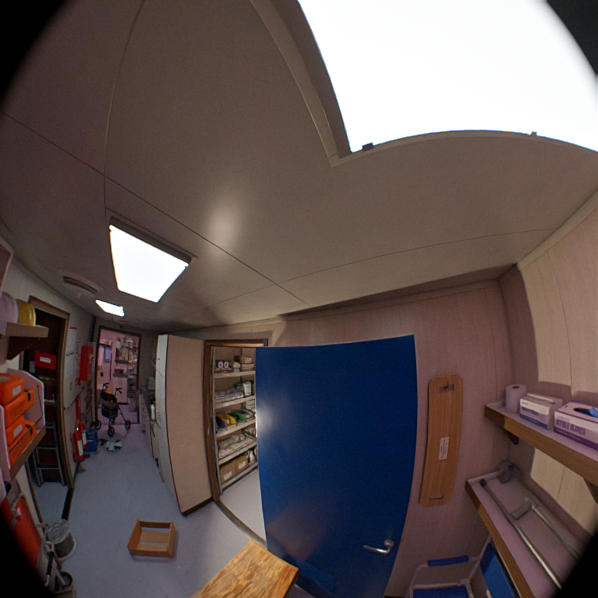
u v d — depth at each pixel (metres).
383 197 0.234
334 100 0.101
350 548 0.373
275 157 0.178
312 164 0.191
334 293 0.707
